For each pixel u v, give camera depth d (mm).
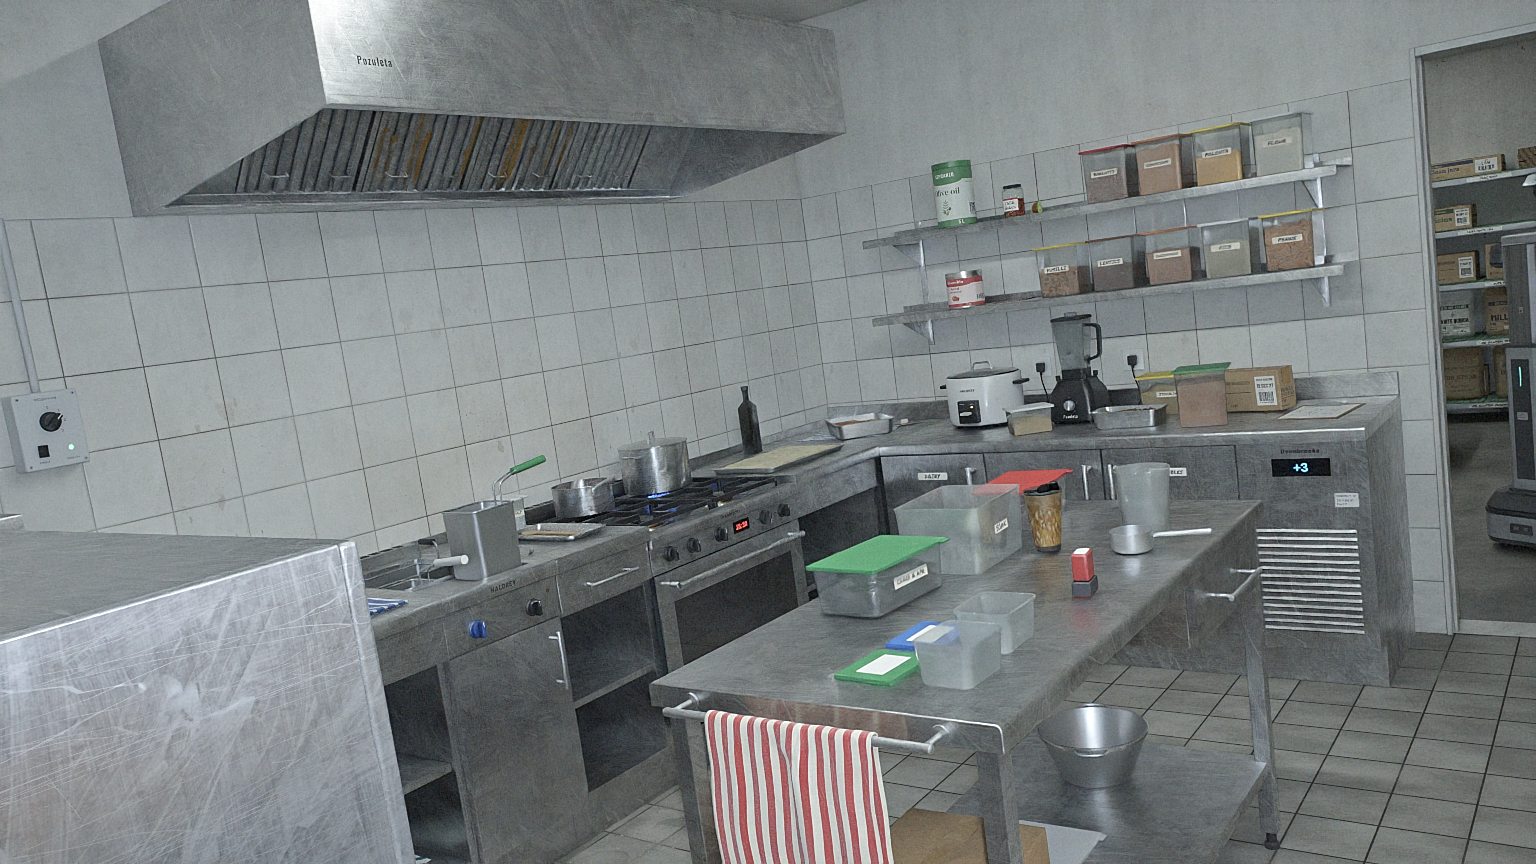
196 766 632
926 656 2004
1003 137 4924
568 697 3375
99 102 3045
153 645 617
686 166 4615
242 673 655
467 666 3092
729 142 4470
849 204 5429
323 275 3546
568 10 3096
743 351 5187
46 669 575
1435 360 4120
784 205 5475
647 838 3497
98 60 3047
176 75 2847
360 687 714
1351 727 3592
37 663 572
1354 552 3754
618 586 3545
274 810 667
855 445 4825
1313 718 3695
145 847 610
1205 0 4357
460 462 3931
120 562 752
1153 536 2521
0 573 777
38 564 794
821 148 5464
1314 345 4350
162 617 621
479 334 4014
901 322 5031
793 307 5505
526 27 2976
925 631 2144
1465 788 3123
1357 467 3703
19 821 563
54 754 577
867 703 1844
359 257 3648
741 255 5200
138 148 3017
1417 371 4164
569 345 4348
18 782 564
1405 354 4176
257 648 662
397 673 2913
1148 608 2184
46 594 669
